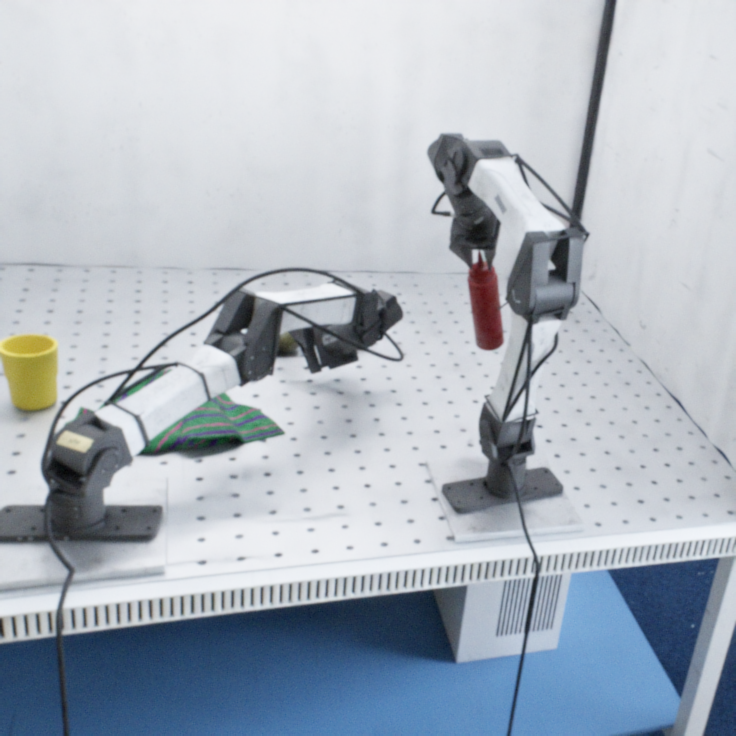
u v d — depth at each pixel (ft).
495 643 6.570
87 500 4.345
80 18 6.312
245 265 7.411
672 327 6.609
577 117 7.721
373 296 5.561
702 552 5.285
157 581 4.310
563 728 6.187
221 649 6.347
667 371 6.708
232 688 6.082
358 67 6.994
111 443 4.328
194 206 7.063
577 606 7.230
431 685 6.332
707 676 6.029
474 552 4.814
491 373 6.529
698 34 6.231
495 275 5.629
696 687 6.068
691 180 6.337
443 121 7.376
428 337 6.869
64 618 4.134
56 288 6.643
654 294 6.856
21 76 6.370
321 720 5.961
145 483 4.832
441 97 7.286
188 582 4.334
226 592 4.346
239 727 5.836
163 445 5.118
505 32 7.230
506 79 7.395
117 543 4.418
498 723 6.141
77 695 5.890
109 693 5.930
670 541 5.154
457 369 6.503
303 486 5.069
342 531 4.788
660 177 6.750
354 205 7.465
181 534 4.595
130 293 6.750
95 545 4.387
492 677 6.473
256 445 5.339
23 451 4.991
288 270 4.791
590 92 7.669
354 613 6.809
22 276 6.722
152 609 4.262
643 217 7.011
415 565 4.658
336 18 6.796
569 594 7.336
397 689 6.261
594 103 7.640
